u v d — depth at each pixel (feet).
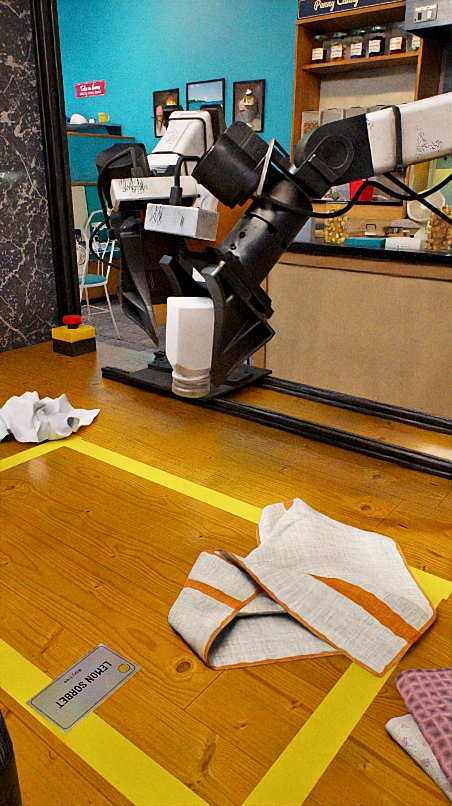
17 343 4.460
